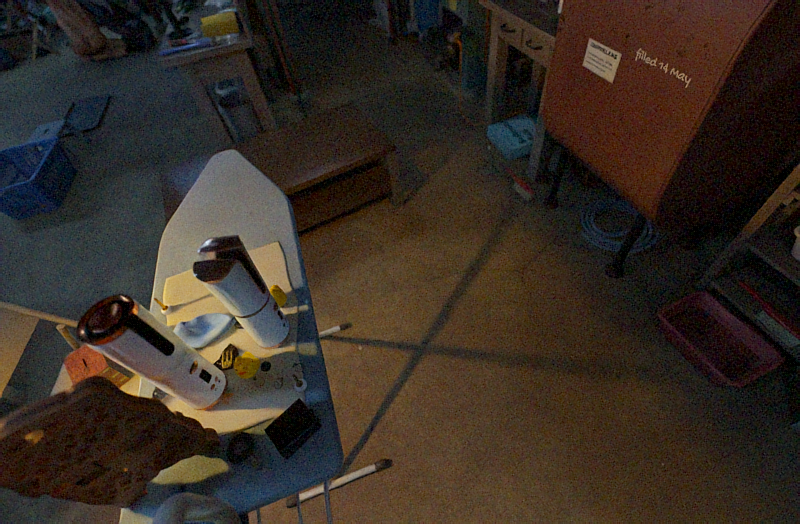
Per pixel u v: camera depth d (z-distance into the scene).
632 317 1.673
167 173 2.042
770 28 0.911
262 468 0.635
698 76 1.046
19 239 2.515
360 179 2.273
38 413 0.419
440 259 2.008
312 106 3.252
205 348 0.799
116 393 0.472
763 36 0.922
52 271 2.277
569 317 1.706
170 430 0.563
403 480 1.360
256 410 0.699
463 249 2.036
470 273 1.927
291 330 0.804
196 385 0.651
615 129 1.390
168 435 0.568
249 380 0.741
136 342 0.528
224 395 0.717
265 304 0.690
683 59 1.071
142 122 3.436
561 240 2.003
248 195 1.129
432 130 2.827
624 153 1.385
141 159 3.014
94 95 3.964
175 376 0.608
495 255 1.985
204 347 0.801
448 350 1.667
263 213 1.067
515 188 2.295
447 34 2.702
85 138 3.264
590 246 1.955
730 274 1.648
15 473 0.442
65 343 1.919
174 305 0.884
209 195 1.150
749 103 1.095
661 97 1.173
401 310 1.828
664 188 1.276
